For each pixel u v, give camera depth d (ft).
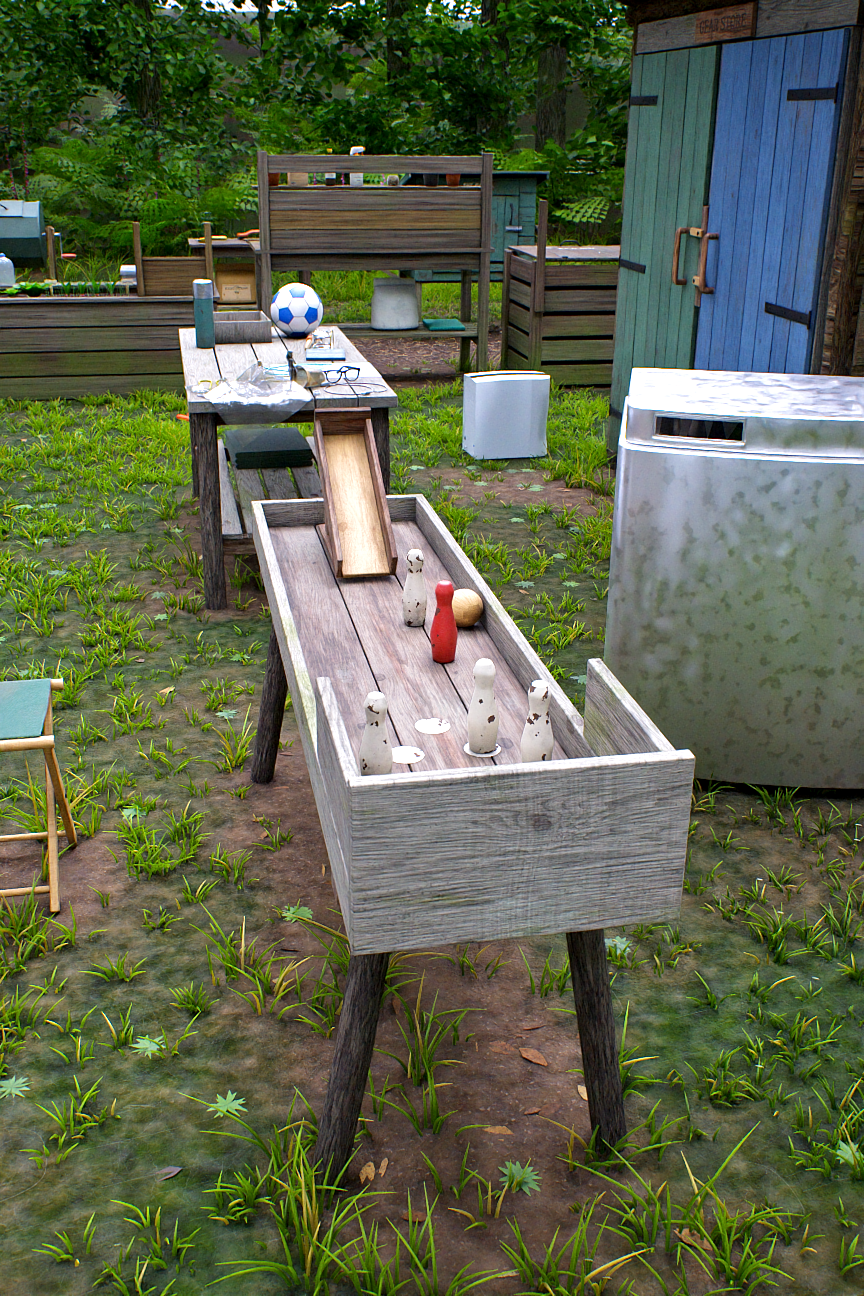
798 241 14.109
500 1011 8.152
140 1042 7.833
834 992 8.374
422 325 28.253
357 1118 6.645
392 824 5.252
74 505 18.700
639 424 10.000
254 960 8.622
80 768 11.130
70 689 12.474
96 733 11.635
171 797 10.673
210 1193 6.741
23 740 8.534
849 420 9.643
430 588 9.492
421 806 5.247
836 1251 6.441
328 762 5.942
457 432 22.858
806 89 13.708
